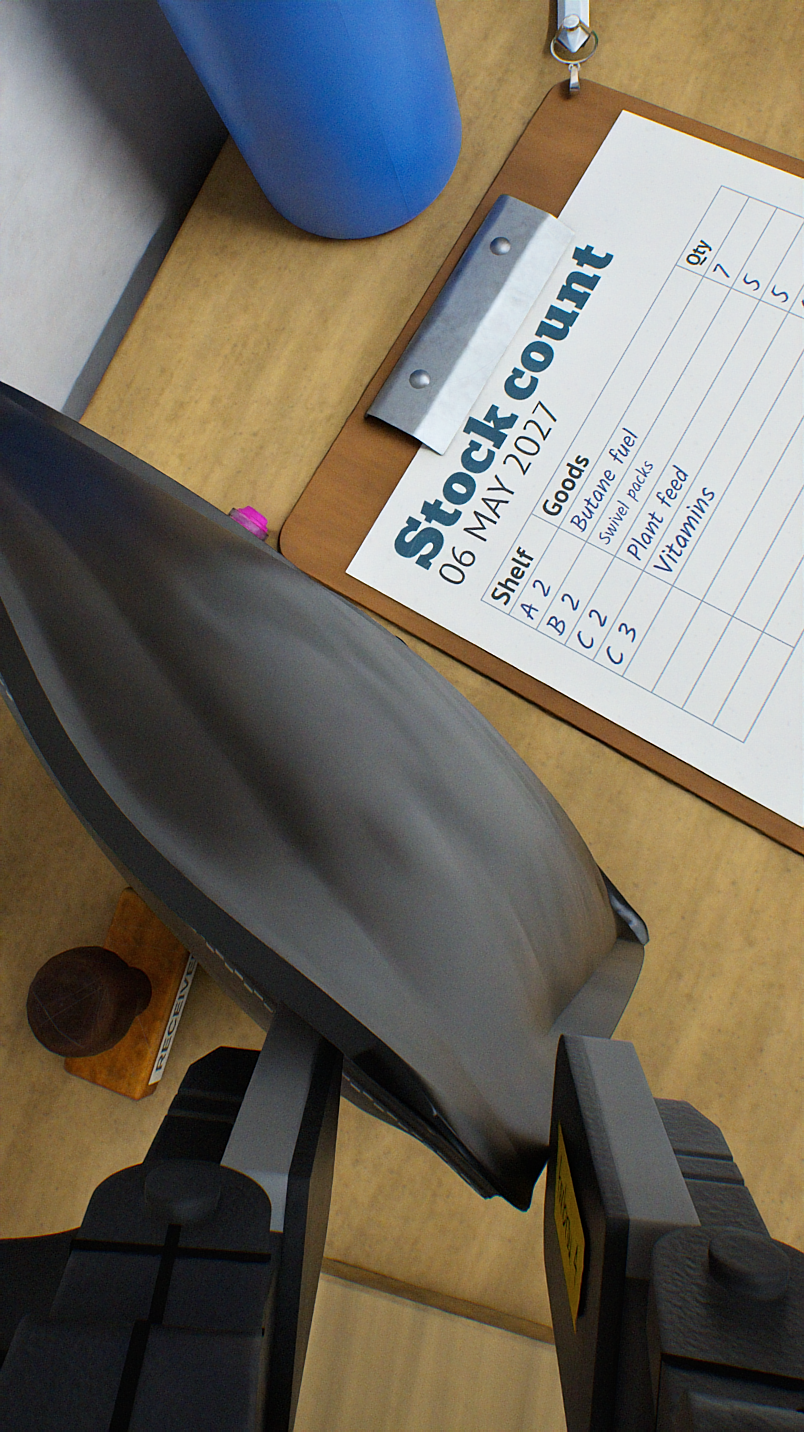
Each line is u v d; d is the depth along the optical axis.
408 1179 0.406
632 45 0.507
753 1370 0.072
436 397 0.468
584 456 0.458
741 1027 0.398
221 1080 0.115
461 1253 0.397
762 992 0.400
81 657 0.125
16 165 0.444
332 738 0.158
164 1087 0.431
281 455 0.488
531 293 0.478
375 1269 0.401
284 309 0.506
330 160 0.446
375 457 0.477
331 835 0.137
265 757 0.139
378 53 0.405
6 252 0.457
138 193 0.519
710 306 0.464
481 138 0.509
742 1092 0.393
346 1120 0.415
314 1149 0.096
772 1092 0.391
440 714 0.229
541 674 0.439
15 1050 0.445
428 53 0.432
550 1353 0.369
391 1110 0.137
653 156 0.486
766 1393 0.070
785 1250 0.085
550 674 0.438
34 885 0.461
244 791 0.130
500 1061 0.131
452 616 0.452
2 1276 0.083
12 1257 0.086
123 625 0.139
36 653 0.117
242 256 0.518
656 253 0.475
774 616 0.428
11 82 0.426
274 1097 0.104
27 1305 0.081
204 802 0.123
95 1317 0.072
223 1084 0.115
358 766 0.158
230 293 0.514
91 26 0.453
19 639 0.115
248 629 0.170
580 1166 0.104
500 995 0.145
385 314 0.496
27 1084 0.441
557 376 0.469
